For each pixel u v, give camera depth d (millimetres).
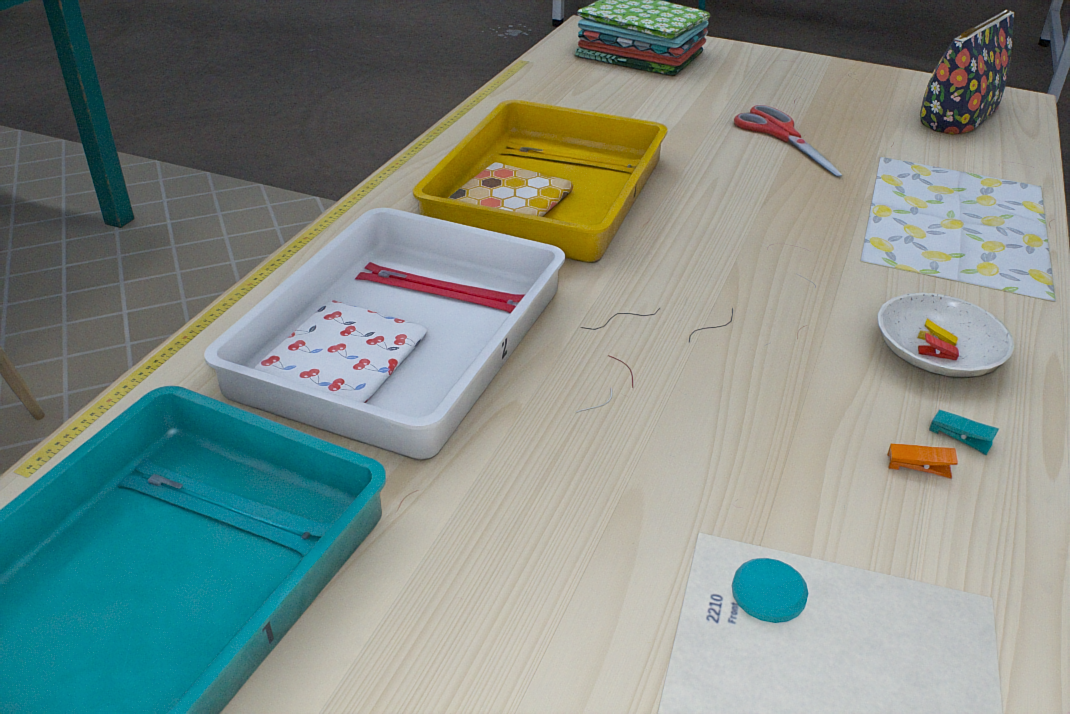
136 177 2836
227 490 712
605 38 1435
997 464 760
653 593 650
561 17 4011
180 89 3403
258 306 835
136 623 614
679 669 601
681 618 633
